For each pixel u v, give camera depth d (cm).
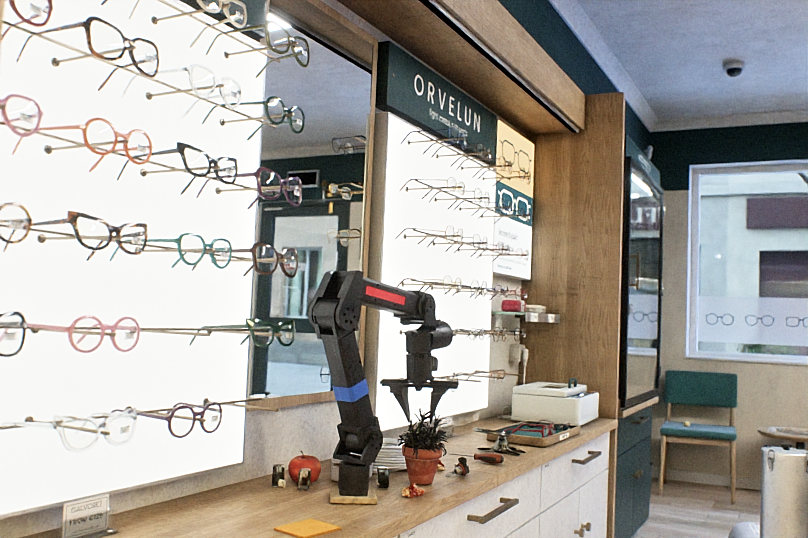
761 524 252.4
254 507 140.9
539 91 263.0
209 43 145.1
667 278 575.2
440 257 238.0
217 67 147.2
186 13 128.6
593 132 311.8
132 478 129.2
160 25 133.9
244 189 144.2
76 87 118.4
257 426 167.0
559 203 316.2
